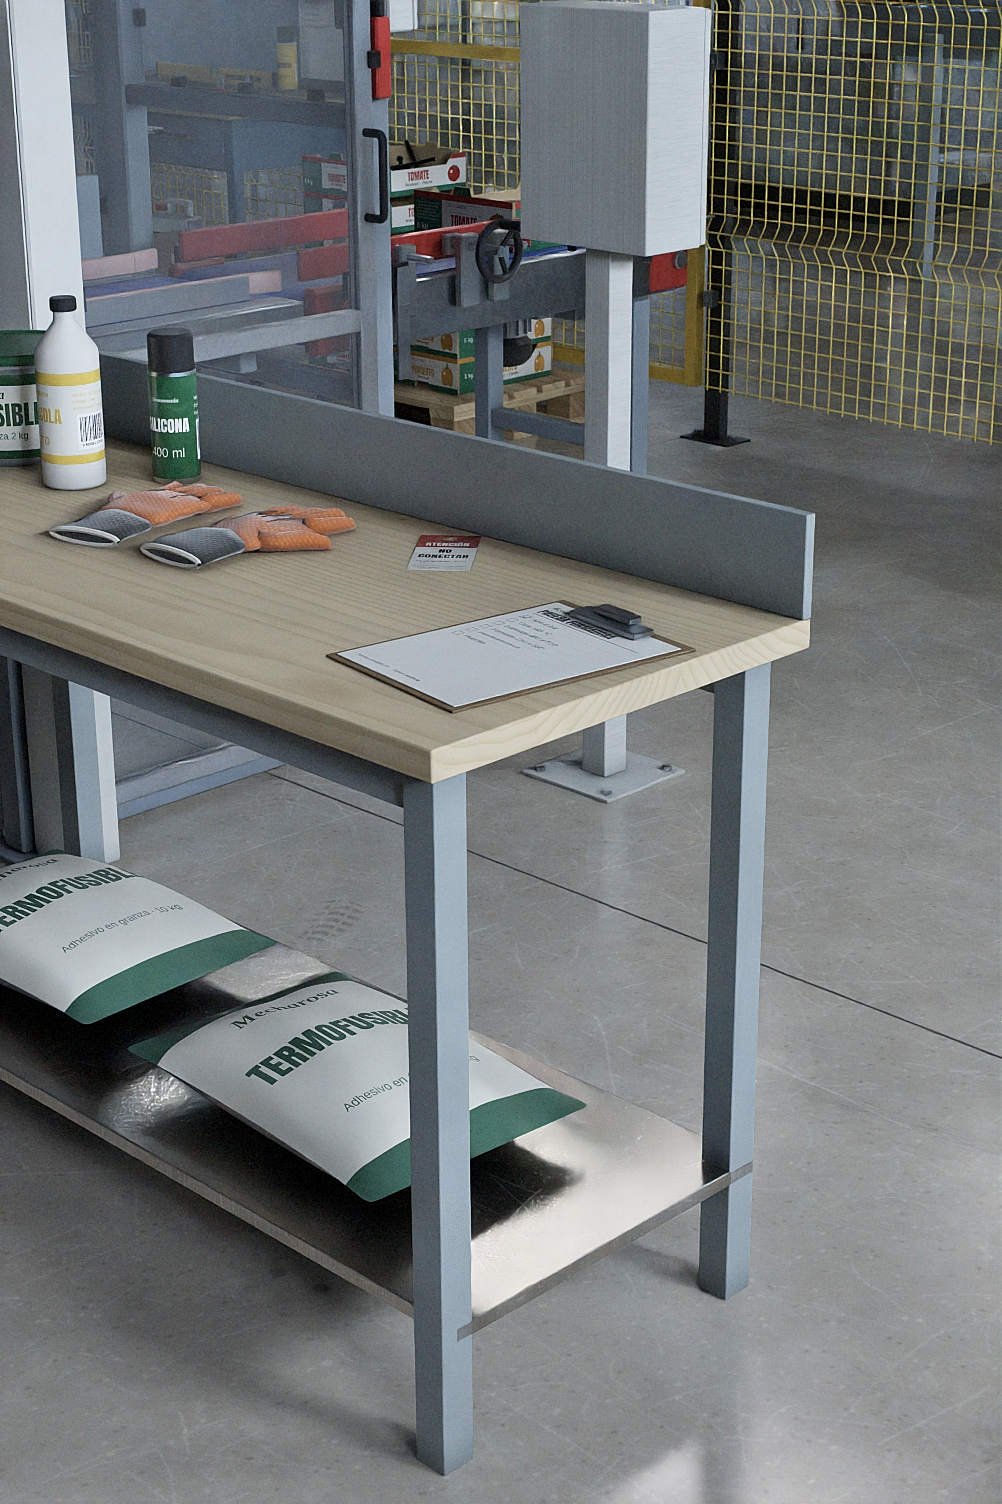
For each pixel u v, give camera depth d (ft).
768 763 15.357
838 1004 12.194
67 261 12.684
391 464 10.173
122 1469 8.744
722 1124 9.485
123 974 10.583
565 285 16.862
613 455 14.377
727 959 9.237
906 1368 9.301
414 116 50.710
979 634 17.811
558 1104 9.610
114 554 9.658
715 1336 9.504
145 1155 9.709
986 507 21.161
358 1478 8.691
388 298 14.879
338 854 14.012
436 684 8.124
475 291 16.128
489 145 45.932
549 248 16.958
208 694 8.332
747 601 8.971
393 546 9.751
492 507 9.806
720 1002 9.322
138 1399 9.135
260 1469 8.741
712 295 22.924
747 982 9.292
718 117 22.458
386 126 14.529
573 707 8.009
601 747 15.010
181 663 8.401
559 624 8.735
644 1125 9.869
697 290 23.186
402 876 13.713
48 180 12.481
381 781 7.997
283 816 14.558
